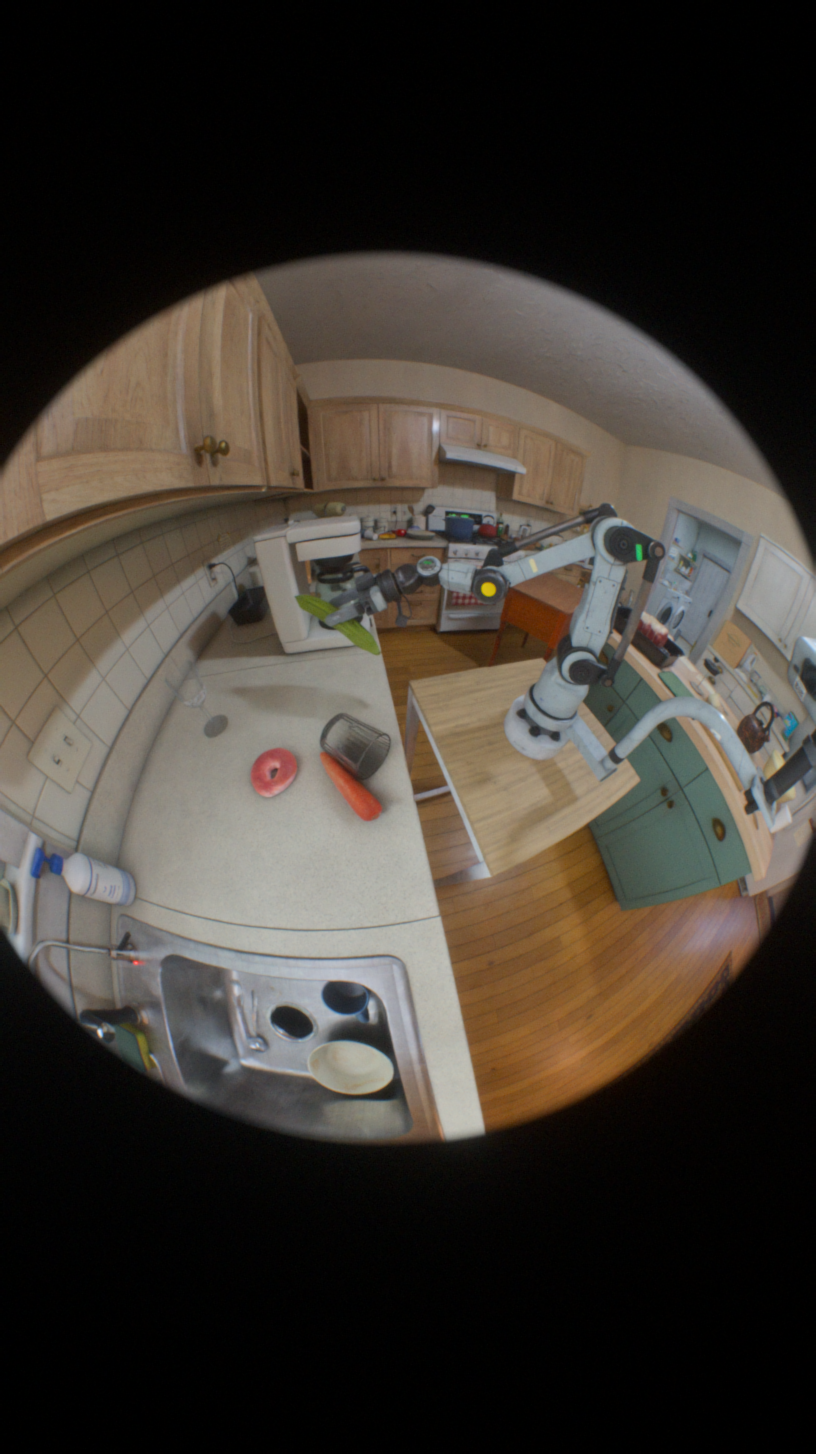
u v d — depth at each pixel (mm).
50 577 142
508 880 937
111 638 337
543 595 1344
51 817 133
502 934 748
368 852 332
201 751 449
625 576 214
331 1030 193
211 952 187
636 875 602
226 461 293
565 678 346
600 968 459
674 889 370
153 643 489
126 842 278
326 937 238
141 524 318
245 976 259
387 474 1530
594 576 237
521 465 1377
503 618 1620
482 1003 504
